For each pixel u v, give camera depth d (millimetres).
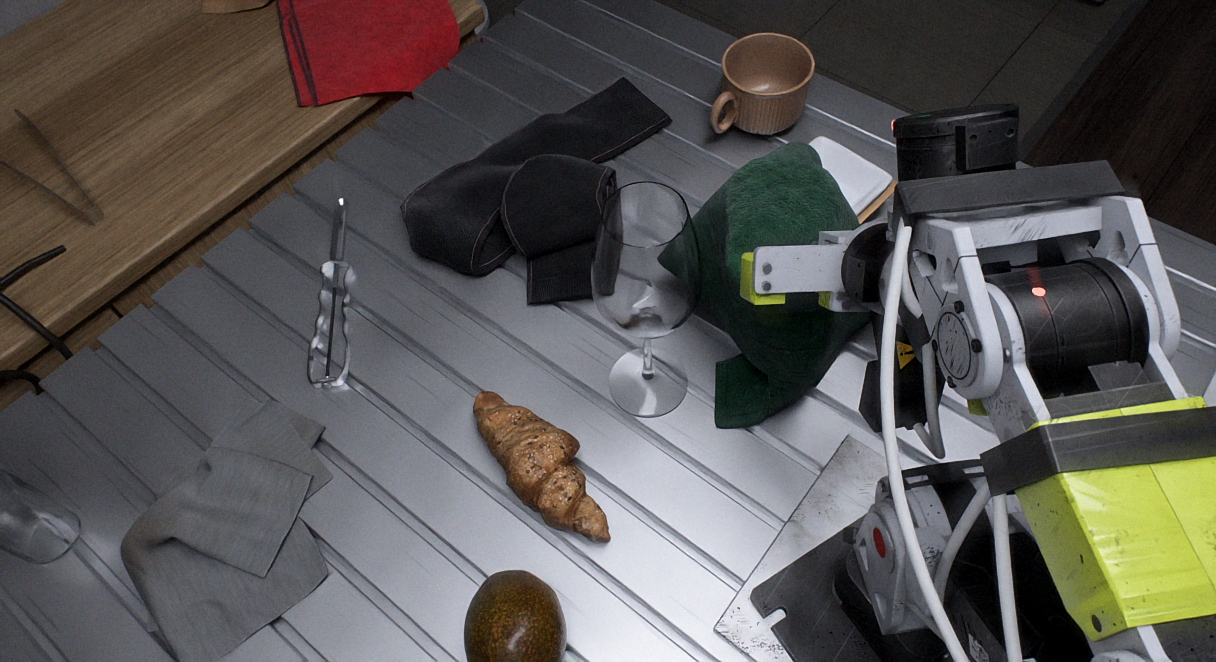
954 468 507
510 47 992
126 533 659
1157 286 349
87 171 937
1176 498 312
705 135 898
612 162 885
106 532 695
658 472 695
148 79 1014
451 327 784
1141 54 2080
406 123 933
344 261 820
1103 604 305
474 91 955
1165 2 2174
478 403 710
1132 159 1904
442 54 1028
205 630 644
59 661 654
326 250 842
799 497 677
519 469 659
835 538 640
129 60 1034
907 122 414
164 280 921
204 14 1075
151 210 901
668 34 988
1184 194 1844
